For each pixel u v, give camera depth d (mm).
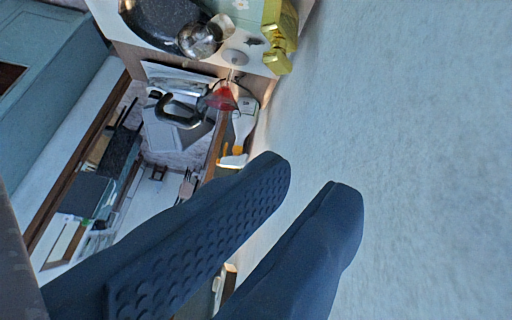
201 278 76
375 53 212
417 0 171
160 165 7664
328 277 65
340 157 229
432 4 155
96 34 2036
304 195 301
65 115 1911
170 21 574
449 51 132
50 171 1722
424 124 136
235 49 646
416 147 138
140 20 577
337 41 322
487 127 102
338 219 80
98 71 2189
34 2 1883
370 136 188
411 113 149
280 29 411
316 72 386
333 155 246
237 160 772
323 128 293
